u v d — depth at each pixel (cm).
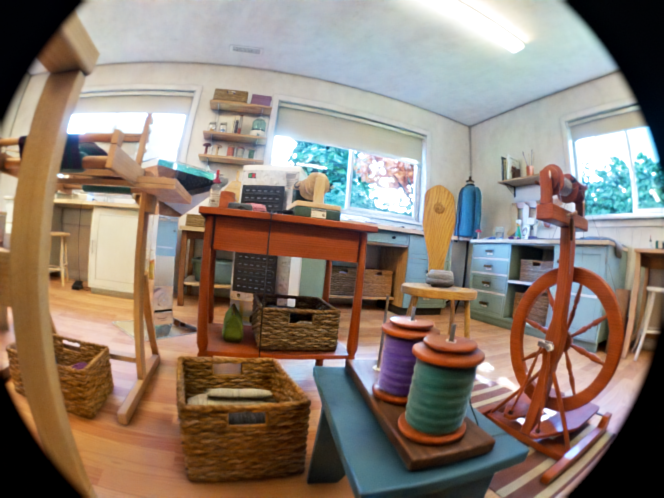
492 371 133.4
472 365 28.3
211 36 224.2
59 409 27.5
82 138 54.9
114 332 131.8
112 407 67.8
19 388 48.4
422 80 282.3
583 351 59.9
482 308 263.3
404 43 223.3
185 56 254.4
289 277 168.8
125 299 207.4
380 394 41.3
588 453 48.1
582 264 162.2
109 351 78.4
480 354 30.5
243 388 80.1
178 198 91.6
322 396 47.5
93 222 198.0
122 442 53.9
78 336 111.0
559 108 223.0
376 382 45.8
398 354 40.8
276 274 169.9
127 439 55.9
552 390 83.5
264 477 55.1
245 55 262.6
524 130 276.6
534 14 133.2
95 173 75.5
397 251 297.3
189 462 48.5
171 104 270.1
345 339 189.0
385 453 30.7
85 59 26.2
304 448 59.0
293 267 175.7
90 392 59.3
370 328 223.6
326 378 54.4
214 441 50.9
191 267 271.6
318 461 56.1
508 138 302.6
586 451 49.5
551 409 64.7
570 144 219.7
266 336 98.7
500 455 27.3
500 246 248.5
